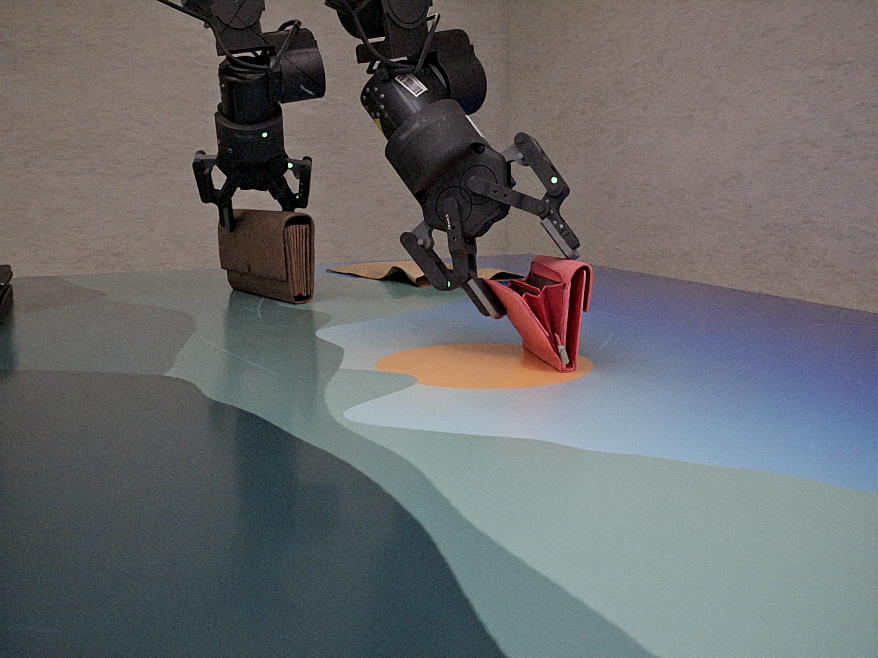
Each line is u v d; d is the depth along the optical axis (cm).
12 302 109.4
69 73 170.3
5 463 48.5
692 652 28.9
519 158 72.2
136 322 93.9
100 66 171.8
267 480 45.4
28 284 127.1
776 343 79.7
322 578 34.4
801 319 92.1
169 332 87.8
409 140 73.1
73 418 57.3
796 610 31.6
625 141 152.7
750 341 80.7
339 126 187.8
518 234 196.7
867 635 29.9
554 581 34.0
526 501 42.2
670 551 36.6
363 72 187.6
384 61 73.1
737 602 32.2
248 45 97.2
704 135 132.0
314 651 29.2
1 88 167.1
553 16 174.7
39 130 170.2
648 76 144.9
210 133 179.9
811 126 111.5
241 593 33.3
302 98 101.5
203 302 107.9
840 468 46.5
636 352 76.3
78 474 46.6
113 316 98.0
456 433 53.3
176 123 177.6
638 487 44.0
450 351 77.4
